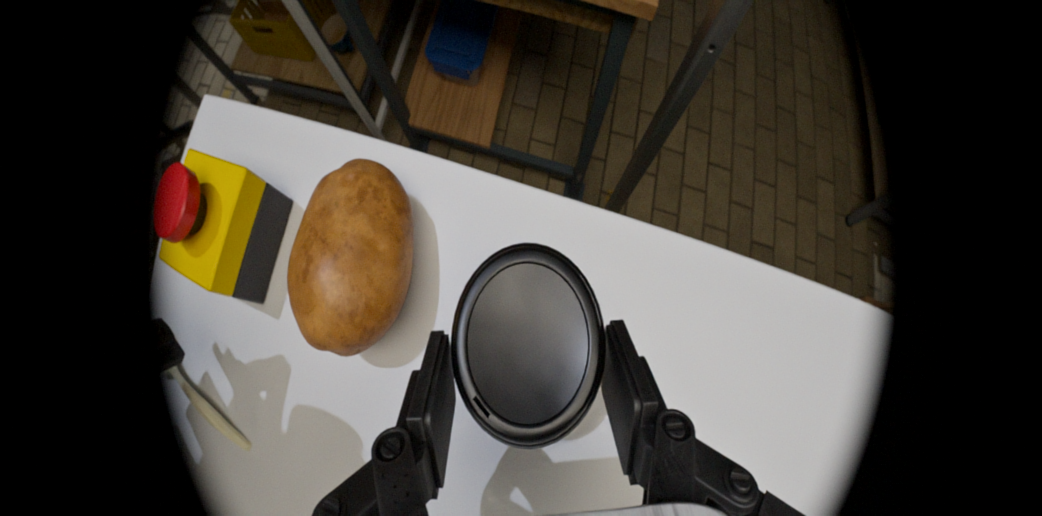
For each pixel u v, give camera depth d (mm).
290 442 219
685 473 86
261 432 220
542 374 124
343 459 217
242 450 217
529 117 1281
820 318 229
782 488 208
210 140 265
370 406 223
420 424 102
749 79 1305
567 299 130
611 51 614
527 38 1353
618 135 1261
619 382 122
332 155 258
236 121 267
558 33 1356
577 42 1341
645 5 486
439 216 248
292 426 221
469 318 127
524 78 1313
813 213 1195
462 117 1106
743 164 1234
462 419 221
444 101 1118
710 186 1220
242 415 222
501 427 118
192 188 176
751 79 1305
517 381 124
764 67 1317
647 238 242
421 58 1152
